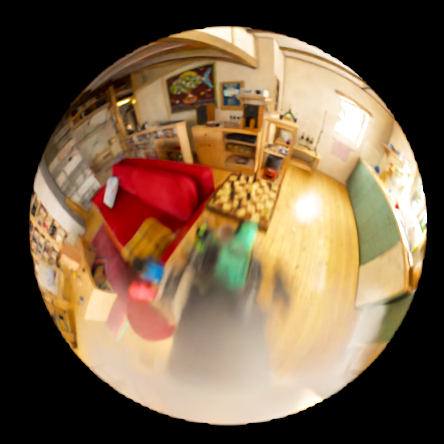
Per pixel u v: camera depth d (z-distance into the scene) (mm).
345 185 1971
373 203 906
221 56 343
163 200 791
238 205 576
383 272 463
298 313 874
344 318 693
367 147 927
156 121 1999
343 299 837
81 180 1309
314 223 1427
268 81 758
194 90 1172
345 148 1344
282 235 1351
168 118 1846
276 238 1334
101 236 1378
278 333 789
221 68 720
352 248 1172
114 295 881
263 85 846
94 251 1210
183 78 935
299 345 667
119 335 627
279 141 1950
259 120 1184
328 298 895
